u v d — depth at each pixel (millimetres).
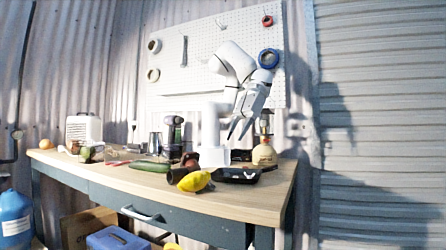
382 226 702
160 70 1261
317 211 796
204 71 1121
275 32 970
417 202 658
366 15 797
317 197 802
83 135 1067
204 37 1141
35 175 909
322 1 869
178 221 450
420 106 684
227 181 530
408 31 715
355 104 789
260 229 378
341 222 770
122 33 1539
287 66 976
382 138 737
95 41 1379
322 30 873
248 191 469
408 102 705
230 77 855
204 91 1014
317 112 831
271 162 758
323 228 806
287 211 856
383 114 751
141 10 1409
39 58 1007
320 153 813
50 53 1063
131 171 629
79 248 947
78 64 1250
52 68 1088
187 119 1175
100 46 1411
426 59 682
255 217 365
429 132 666
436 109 664
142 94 1358
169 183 493
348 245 756
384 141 739
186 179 423
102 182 564
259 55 959
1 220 589
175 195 443
